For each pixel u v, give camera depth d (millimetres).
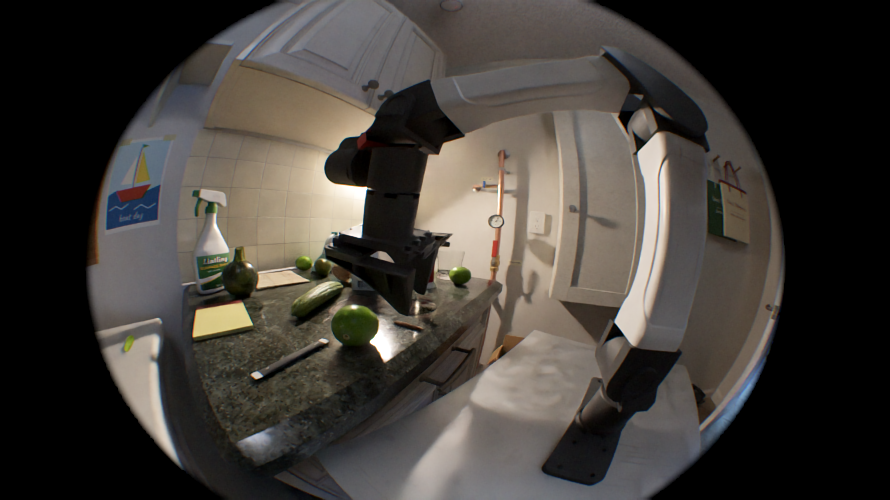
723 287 381
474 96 127
